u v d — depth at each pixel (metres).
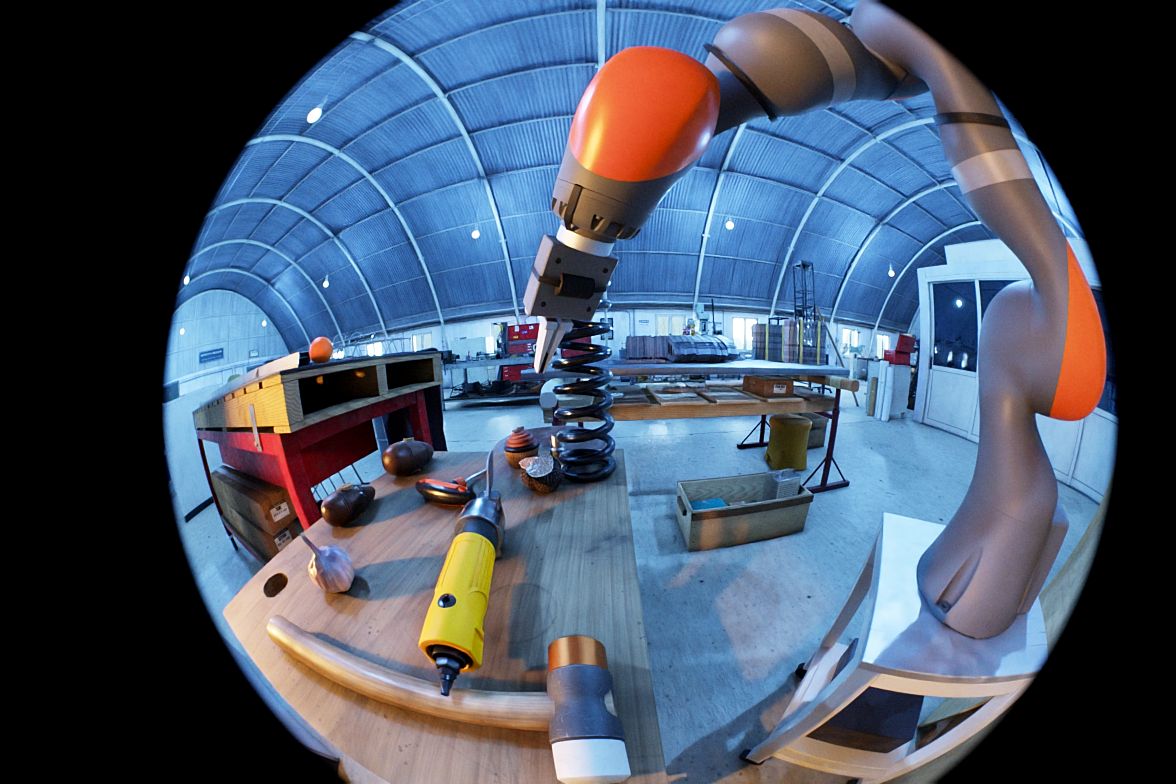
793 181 4.493
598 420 1.590
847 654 0.397
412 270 5.734
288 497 0.488
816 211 5.194
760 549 1.242
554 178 4.527
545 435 0.847
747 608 0.898
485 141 3.215
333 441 0.616
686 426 3.428
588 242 0.244
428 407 0.938
